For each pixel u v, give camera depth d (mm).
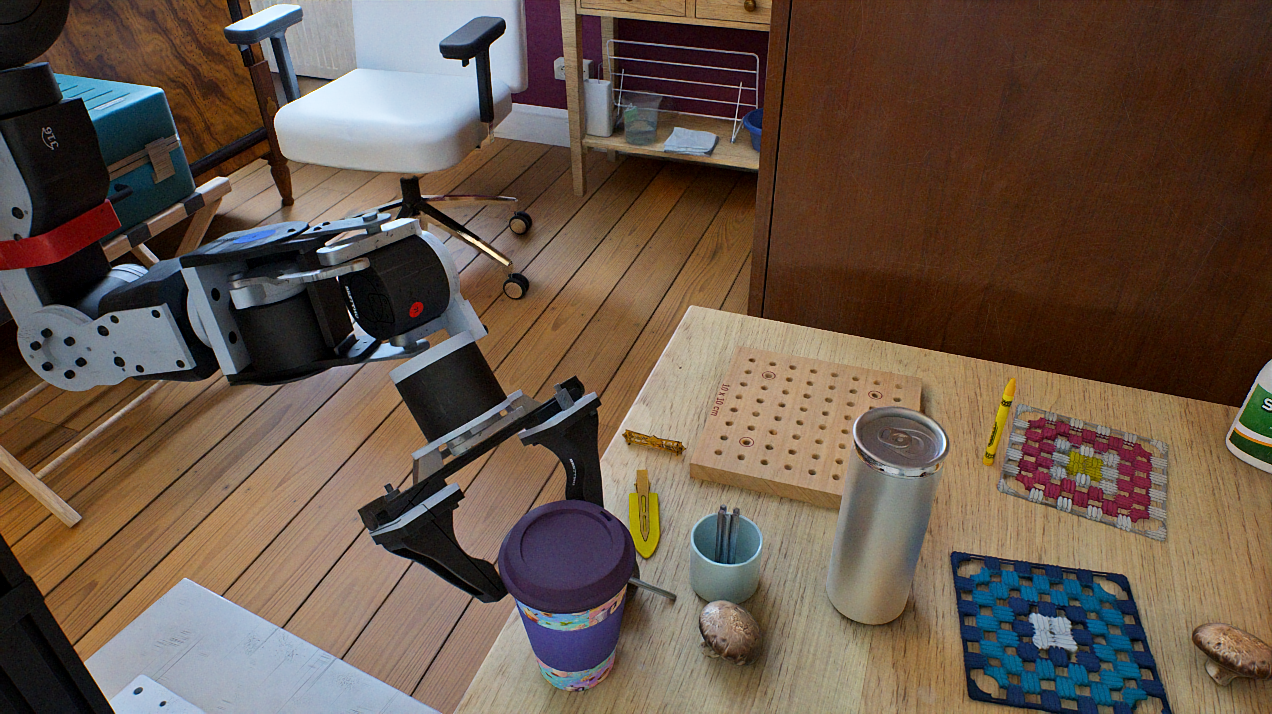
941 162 849
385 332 526
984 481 731
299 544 1676
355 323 2303
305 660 924
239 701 886
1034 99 788
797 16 820
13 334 2274
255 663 922
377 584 1596
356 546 1671
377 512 487
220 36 2462
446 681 1432
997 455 757
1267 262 797
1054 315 896
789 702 566
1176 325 858
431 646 1487
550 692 573
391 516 486
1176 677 579
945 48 791
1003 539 678
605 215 2806
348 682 903
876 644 602
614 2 2508
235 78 2543
